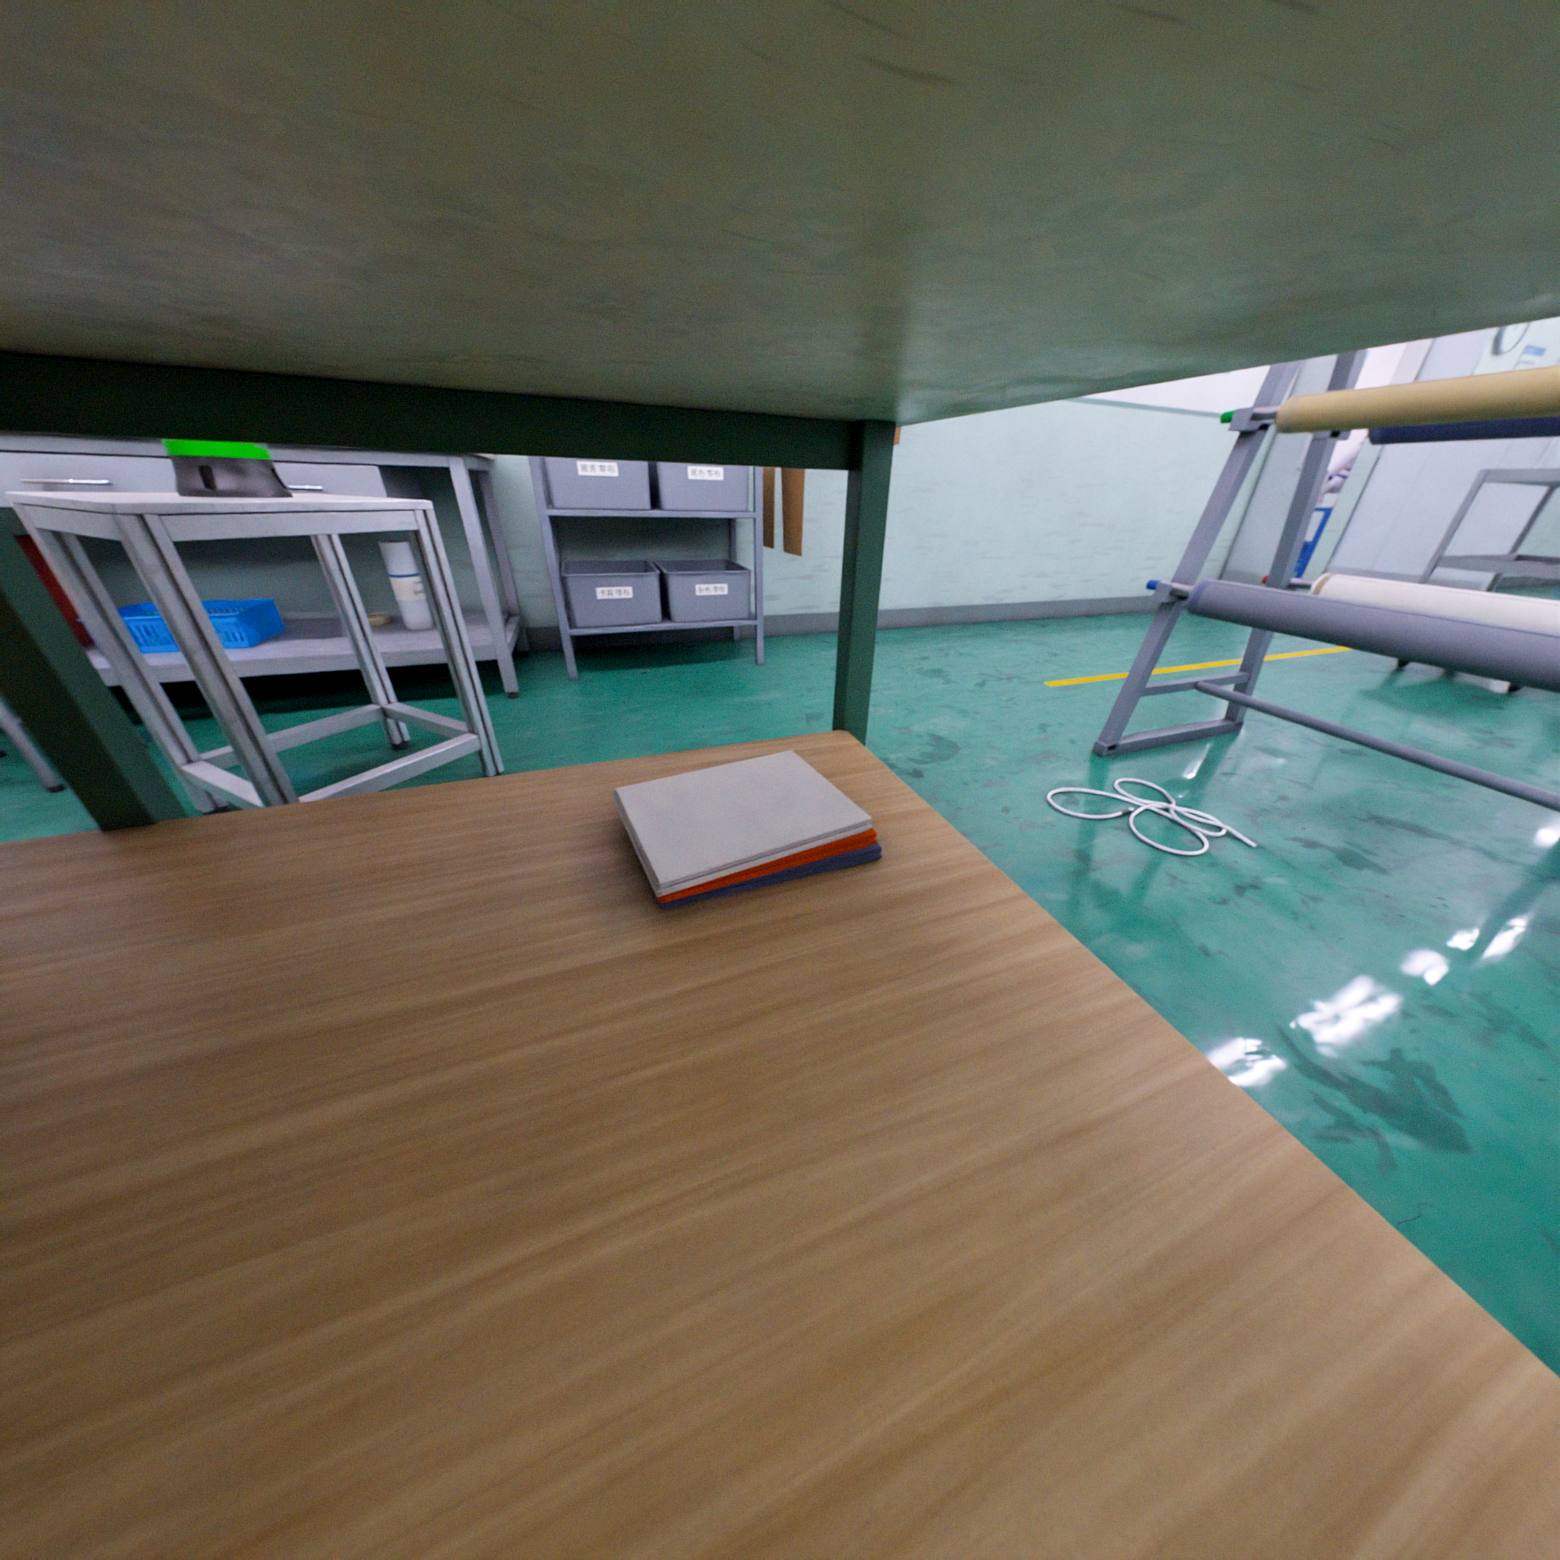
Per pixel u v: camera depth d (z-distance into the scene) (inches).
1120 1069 18.90
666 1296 13.27
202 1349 12.24
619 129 6.98
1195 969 35.21
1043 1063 19.02
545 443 30.07
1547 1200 23.97
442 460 60.87
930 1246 14.30
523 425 29.36
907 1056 19.10
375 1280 13.37
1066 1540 10.33
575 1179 15.44
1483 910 41.26
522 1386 11.88
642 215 9.20
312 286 13.25
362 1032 19.31
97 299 14.85
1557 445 126.19
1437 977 35.21
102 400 23.68
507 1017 20.02
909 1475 10.96
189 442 35.27
